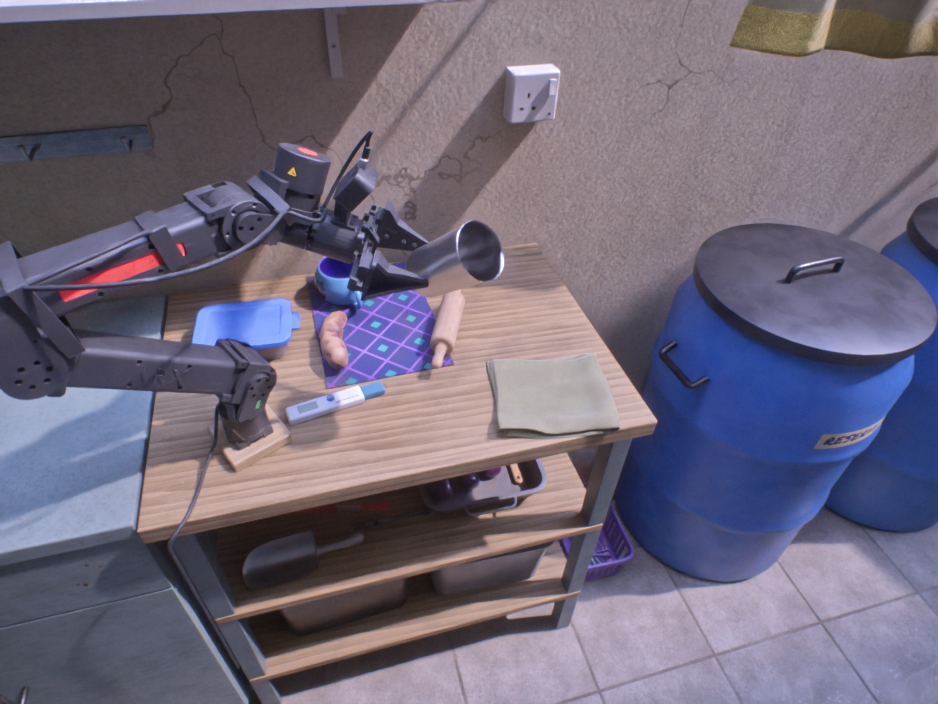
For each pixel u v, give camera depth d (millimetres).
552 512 1171
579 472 1808
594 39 1047
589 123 1151
